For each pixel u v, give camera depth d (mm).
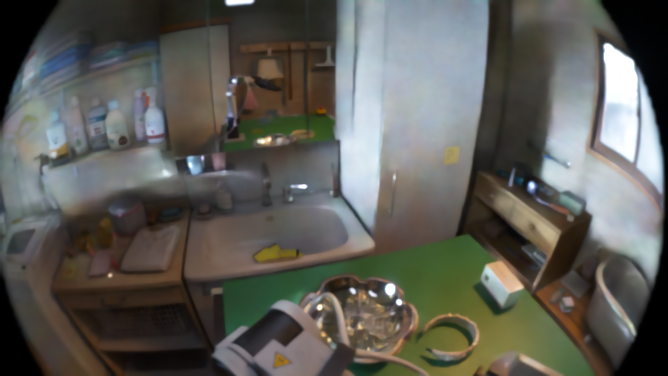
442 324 777
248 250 1423
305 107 1214
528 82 1466
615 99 914
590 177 1157
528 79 1459
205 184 1412
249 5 959
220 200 1382
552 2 1052
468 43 987
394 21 885
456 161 1222
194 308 1148
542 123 1437
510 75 1592
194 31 944
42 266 850
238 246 1432
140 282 974
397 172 1162
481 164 1882
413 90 1022
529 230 1244
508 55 1556
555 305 1015
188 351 1323
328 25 1078
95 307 965
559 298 1030
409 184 1206
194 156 1261
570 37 1044
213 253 1301
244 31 1003
